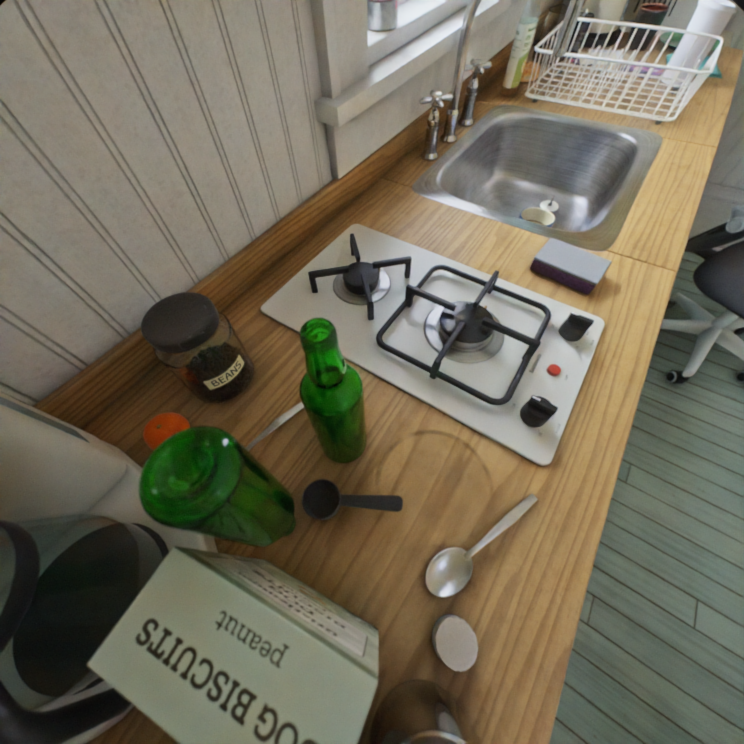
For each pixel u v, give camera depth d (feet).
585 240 2.066
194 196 1.467
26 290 1.152
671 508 4.032
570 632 1.067
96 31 1.018
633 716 3.127
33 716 0.590
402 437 1.424
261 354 1.673
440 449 1.392
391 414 1.482
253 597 0.609
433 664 1.033
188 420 1.491
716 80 3.216
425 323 1.717
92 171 1.149
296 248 2.105
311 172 1.981
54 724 0.606
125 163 1.212
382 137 2.309
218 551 1.211
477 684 1.008
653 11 3.394
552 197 3.046
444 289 1.854
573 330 1.587
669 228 2.112
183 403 1.537
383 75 1.924
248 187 1.671
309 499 1.275
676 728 3.085
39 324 1.224
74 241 1.194
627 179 2.409
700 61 3.034
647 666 3.315
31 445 0.909
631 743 3.041
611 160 2.879
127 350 1.483
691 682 3.242
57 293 1.224
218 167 1.497
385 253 2.027
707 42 2.883
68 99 1.032
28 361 1.250
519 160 3.267
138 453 1.415
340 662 0.556
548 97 3.063
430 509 1.269
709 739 3.040
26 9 0.887
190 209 1.479
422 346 1.650
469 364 1.588
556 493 1.288
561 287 1.869
